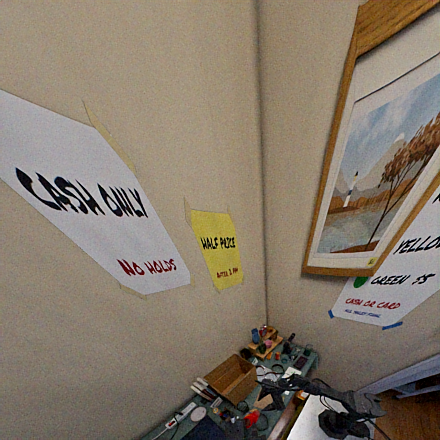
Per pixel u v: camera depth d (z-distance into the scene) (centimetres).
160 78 46.9
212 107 54.9
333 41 54.5
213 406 85.4
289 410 159.0
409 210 56.3
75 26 39.8
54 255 41.0
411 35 48.9
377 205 58.3
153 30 45.8
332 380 141.2
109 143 42.6
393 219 58.2
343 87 54.2
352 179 58.6
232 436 24.7
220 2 53.6
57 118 39.0
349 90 54.1
